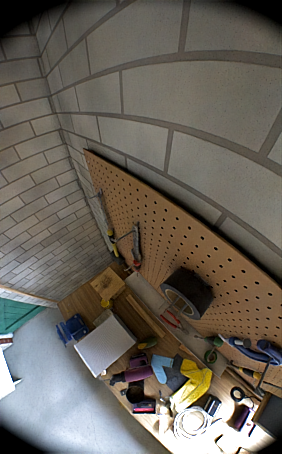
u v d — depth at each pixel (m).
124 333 0.677
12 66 0.202
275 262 0.129
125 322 0.824
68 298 0.888
